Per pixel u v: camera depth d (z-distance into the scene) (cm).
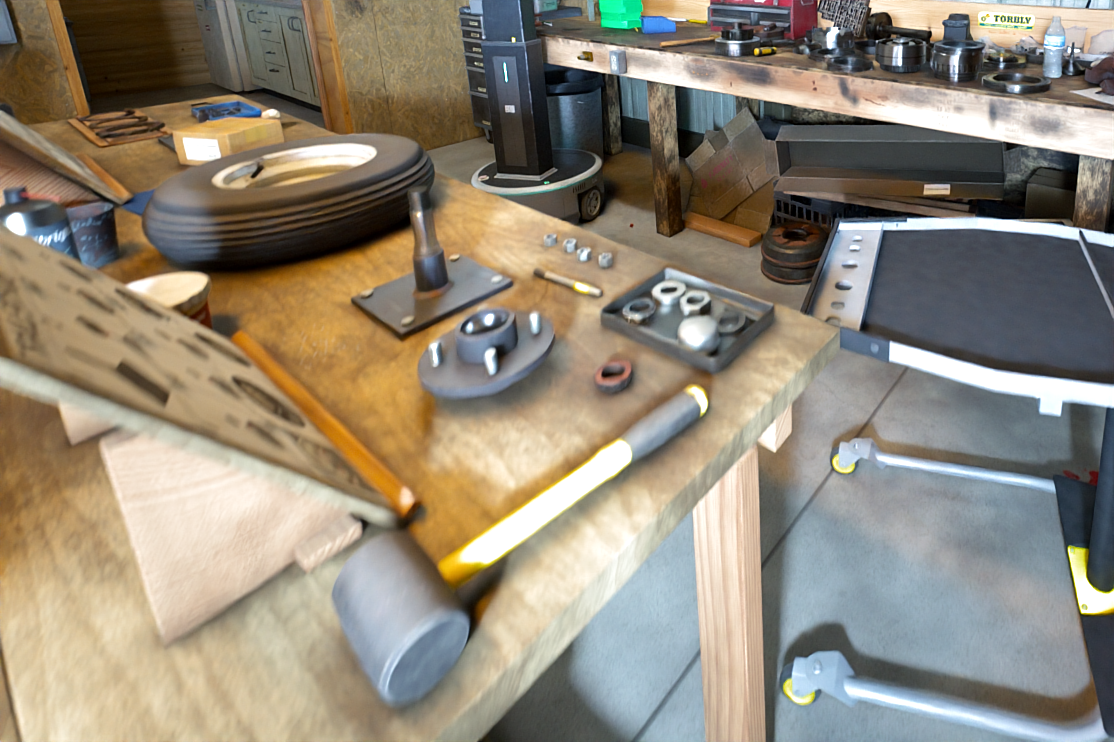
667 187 281.5
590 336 78.9
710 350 74.5
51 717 40.0
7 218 72.2
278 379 68.6
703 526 80.8
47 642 44.3
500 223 110.7
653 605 127.5
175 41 579.6
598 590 49.4
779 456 164.6
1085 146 173.2
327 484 48.0
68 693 41.3
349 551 51.0
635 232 292.2
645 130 409.3
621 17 318.9
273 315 83.3
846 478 157.9
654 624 124.0
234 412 50.0
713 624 83.9
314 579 48.7
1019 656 118.5
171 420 40.3
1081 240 131.0
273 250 94.2
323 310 84.4
